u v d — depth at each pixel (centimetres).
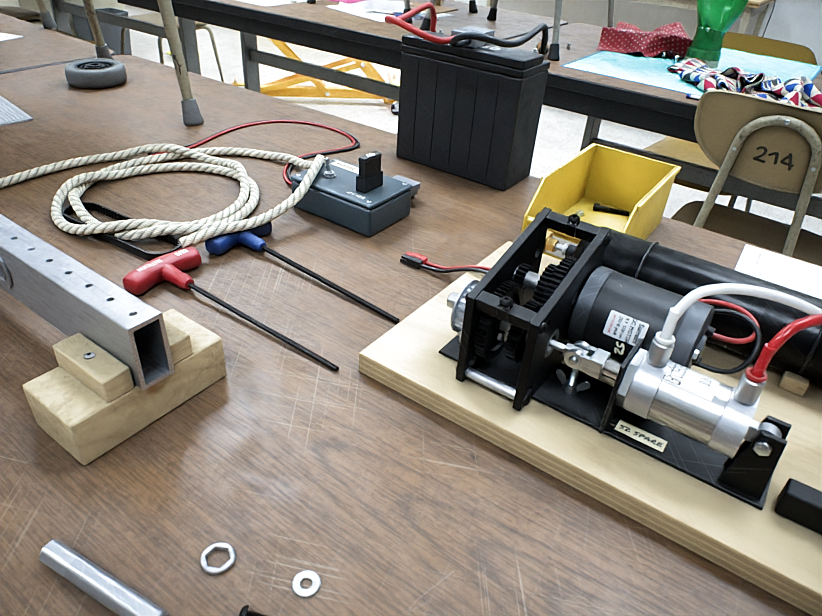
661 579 35.6
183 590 33.3
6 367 47.0
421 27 168.2
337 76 242.1
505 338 44.3
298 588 33.7
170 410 44.2
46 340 50.0
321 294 58.2
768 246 144.6
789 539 36.2
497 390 44.1
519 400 43.0
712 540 36.1
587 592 34.7
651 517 38.1
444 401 44.8
